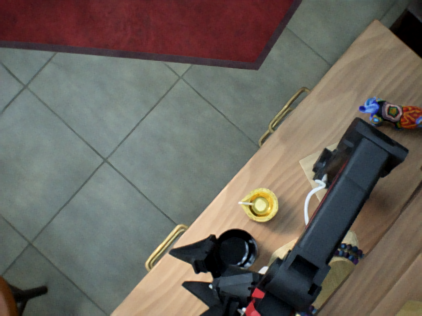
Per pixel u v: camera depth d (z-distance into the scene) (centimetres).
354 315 122.7
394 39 172.2
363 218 166.8
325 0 264.3
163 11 261.4
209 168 255.7
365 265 123.7
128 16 260.8
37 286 249.0
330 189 120.3
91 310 248.6
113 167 254.9
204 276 164.2
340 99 170.0
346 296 123.0
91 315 248.4
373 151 121.5
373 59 171.4
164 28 260.7
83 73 258.4
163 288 163.6
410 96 170.6
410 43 201.5
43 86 257.4
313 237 117.7
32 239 250.9
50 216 252.0
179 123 257.3
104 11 260.8
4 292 205.7
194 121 257.5
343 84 170.5
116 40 259.7
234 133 257.5
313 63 261.3
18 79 257.7
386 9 264.6
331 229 118.2
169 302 163.3
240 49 260.6
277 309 119.3
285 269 115.7
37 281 249.2
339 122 169.4
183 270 164.3
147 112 257.5
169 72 259.4
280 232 165.9
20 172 253.6
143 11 261.2
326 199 119.4
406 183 168.1
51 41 259.0
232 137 257.3
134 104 257.6
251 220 166.1
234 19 261.8
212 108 258.3
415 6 185.9
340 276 142.1
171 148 256.1
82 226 252.0
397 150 121.4
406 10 186.4
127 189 254.0
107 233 251.9
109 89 258.0
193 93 258.7
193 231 165.4
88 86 257.9
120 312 162.7
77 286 249.5
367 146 121.6
